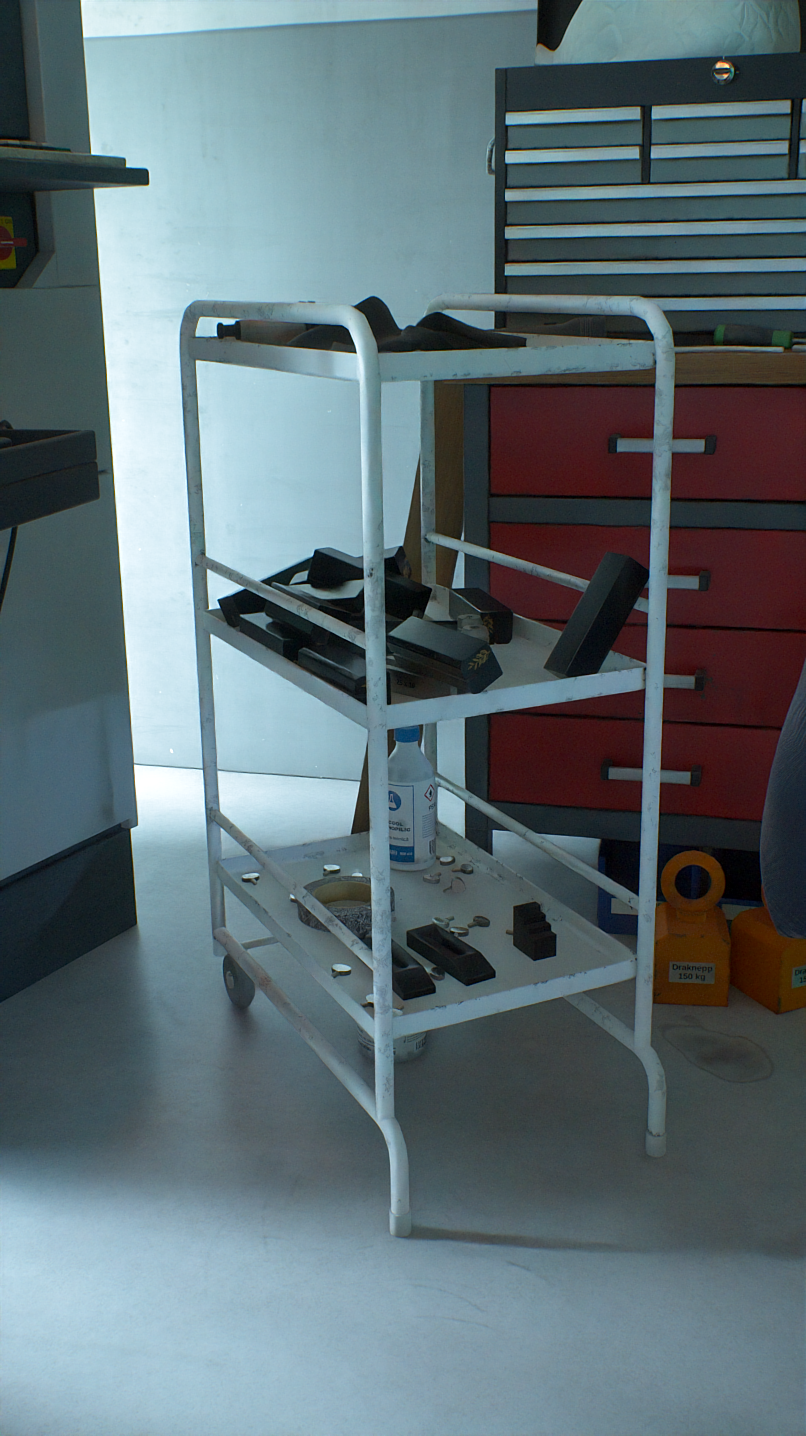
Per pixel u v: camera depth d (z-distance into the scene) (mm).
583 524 2067
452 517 2286
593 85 2006
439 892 1902
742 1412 1304
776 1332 1401
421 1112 1777
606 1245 1529
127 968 2159
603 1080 1840
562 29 2344
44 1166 1682
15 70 1867
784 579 2005
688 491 2005
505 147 2059
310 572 1752
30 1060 1910
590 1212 1583
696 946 1994
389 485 2744
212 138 2651
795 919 1531
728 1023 1973
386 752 1434
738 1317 1421
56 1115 1784
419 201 2587
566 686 1526
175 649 2954
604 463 2024
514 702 1504
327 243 2650
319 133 2600
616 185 2181
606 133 2020
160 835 2669
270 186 2648
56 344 1960
